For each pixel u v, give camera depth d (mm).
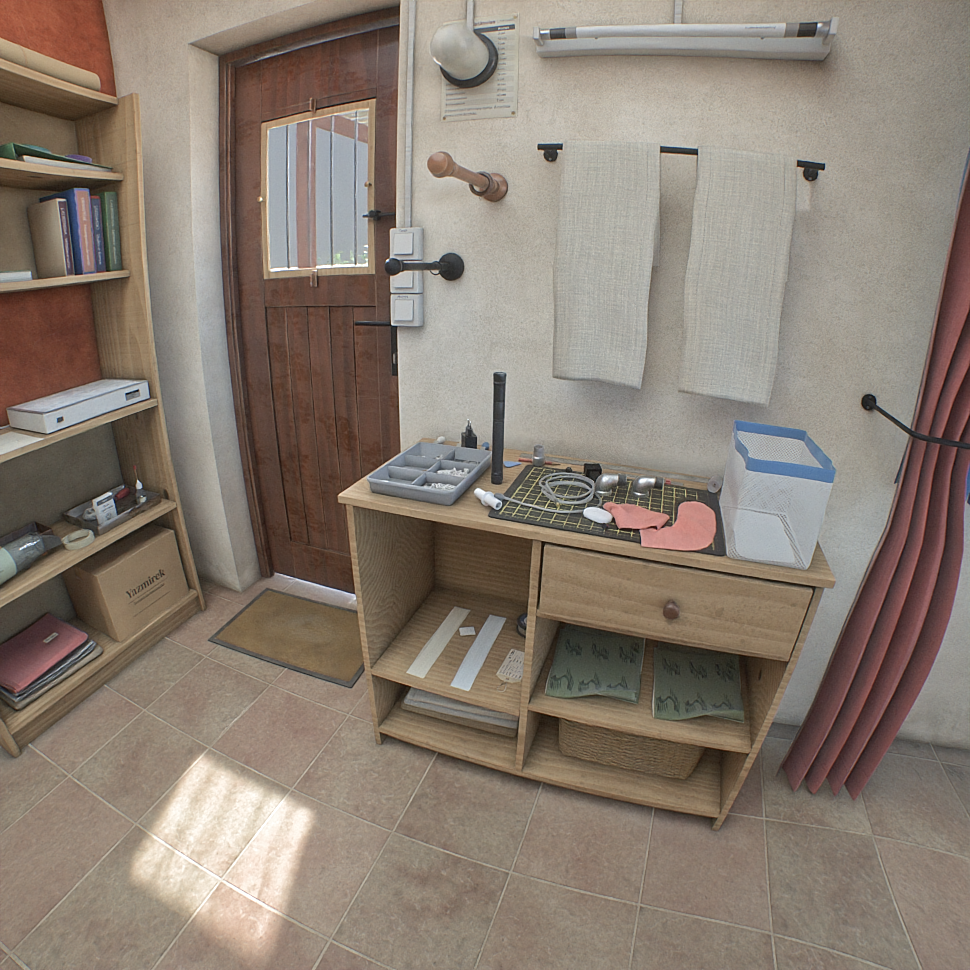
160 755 1269
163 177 1481
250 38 1293
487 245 1247
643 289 1074
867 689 1003
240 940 854
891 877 951
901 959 814
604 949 874
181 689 1522
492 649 1372
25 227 1261
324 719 1477
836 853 1018
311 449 1885
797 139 917
